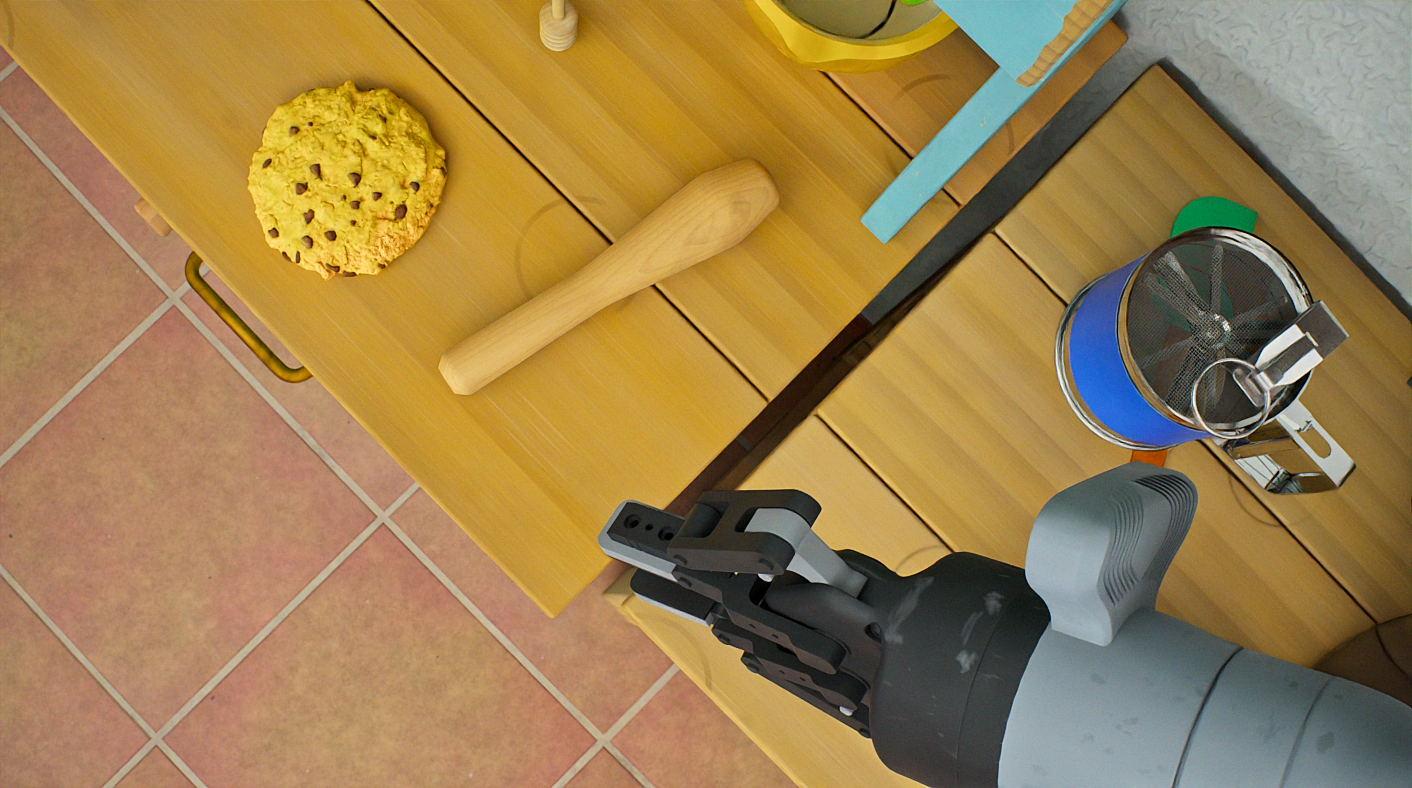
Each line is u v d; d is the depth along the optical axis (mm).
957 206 751
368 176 706
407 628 1547
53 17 721
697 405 722
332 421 1573
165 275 1580
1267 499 743
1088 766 369
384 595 1550
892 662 406
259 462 1559
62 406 1548
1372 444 753
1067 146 948
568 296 696
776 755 699
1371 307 765
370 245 705
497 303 720
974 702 389
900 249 744
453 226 724
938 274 1148
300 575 1545
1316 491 684
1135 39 796
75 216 1581
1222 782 349
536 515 706
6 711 1492
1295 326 635
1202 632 388
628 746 1550
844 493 722
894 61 685
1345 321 762
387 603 1549
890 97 757
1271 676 363
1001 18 348
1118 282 673
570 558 704
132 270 1578
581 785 1539
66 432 1544
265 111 724
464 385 690
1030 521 729
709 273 733
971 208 1141
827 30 738
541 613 1563
